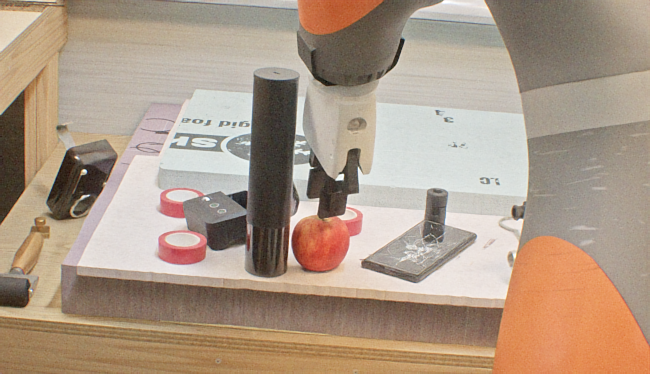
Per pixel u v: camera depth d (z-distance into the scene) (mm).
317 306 1534
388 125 1969
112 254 1536
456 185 1745
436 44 2102
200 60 2128
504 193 1729
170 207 1651
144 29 2114
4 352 1548
